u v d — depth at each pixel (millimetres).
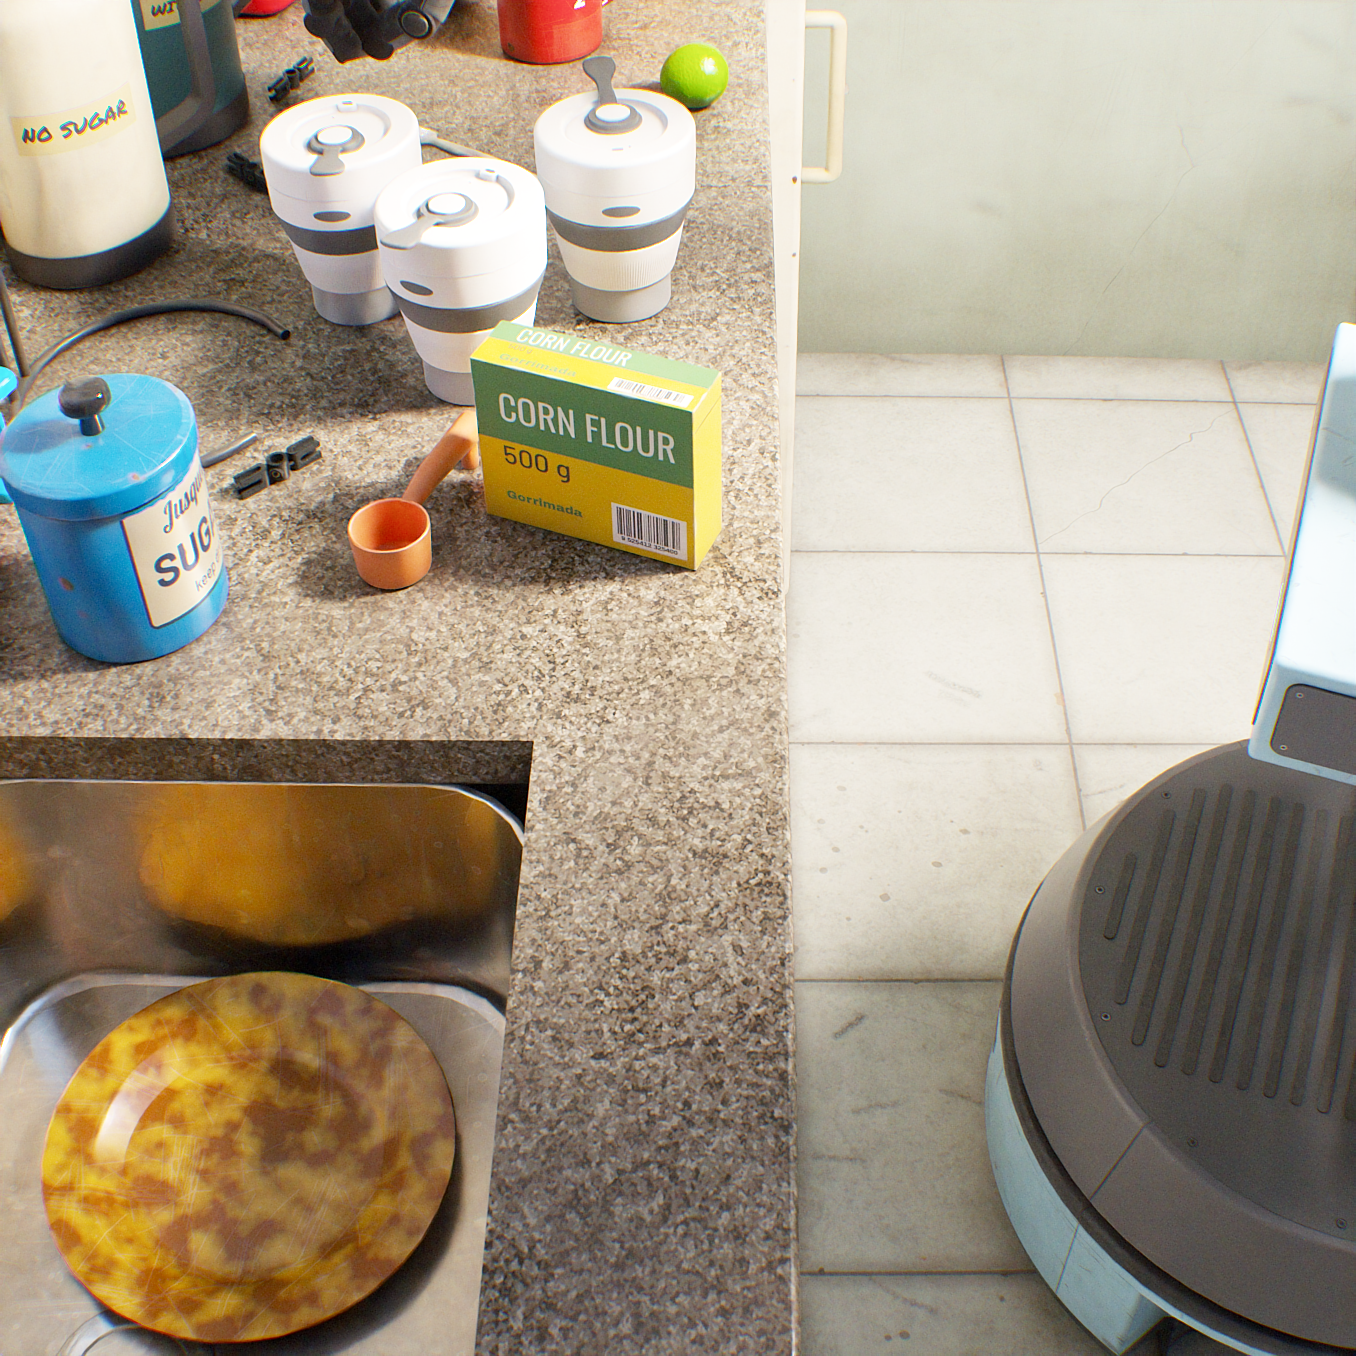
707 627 896
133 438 833
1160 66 2220
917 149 2321
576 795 822
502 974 929
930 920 1862
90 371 1062
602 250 1032
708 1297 650
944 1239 1609
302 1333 823
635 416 870
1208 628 2154
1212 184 2337
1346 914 1478
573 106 1032
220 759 861
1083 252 2422
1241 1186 1305
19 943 933
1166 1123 1346
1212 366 2527
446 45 1351
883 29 2202
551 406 888
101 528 825
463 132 1252
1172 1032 1401
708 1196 680
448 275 944
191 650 892
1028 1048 1471
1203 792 1574
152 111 1113
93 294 1122
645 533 921
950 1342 1538
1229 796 1570
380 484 979
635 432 877
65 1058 931
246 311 1090
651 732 848
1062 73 2234
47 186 1069
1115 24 2182
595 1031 733
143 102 1086
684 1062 722
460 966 950
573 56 1320
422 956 950
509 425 908
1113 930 1473
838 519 2303
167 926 942
